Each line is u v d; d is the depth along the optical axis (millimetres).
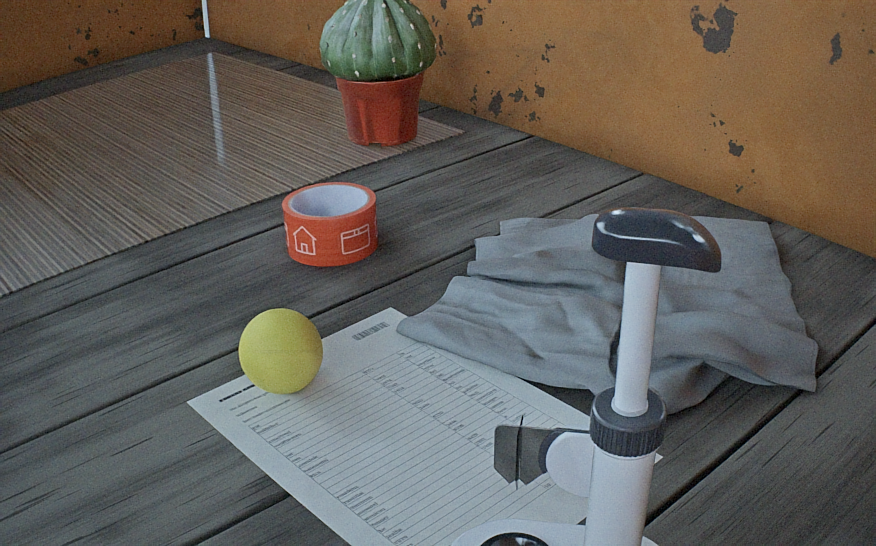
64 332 801
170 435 665
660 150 1063
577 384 682
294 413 687
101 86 1530
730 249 886
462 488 607
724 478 601
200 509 593
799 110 897
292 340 675
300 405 696
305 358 679
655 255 307
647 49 1024
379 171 1111
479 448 644
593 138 1140
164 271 901
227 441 659
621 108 1087
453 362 742
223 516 587
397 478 619
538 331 743
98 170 1157
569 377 684
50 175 1153
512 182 1068
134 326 808
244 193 1061
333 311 820
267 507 603
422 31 1127
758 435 639
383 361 746
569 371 687
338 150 1174
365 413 685
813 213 927
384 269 888
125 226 995
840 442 624
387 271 884
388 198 1038
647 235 305
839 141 872
